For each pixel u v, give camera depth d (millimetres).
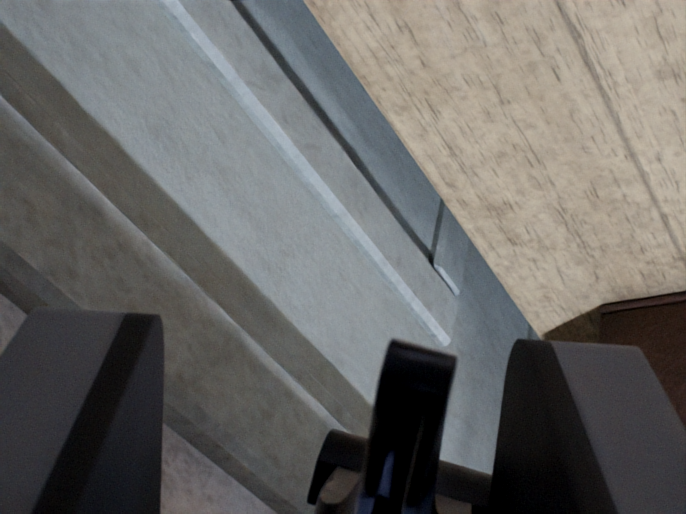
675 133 493
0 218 335
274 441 440
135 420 60
